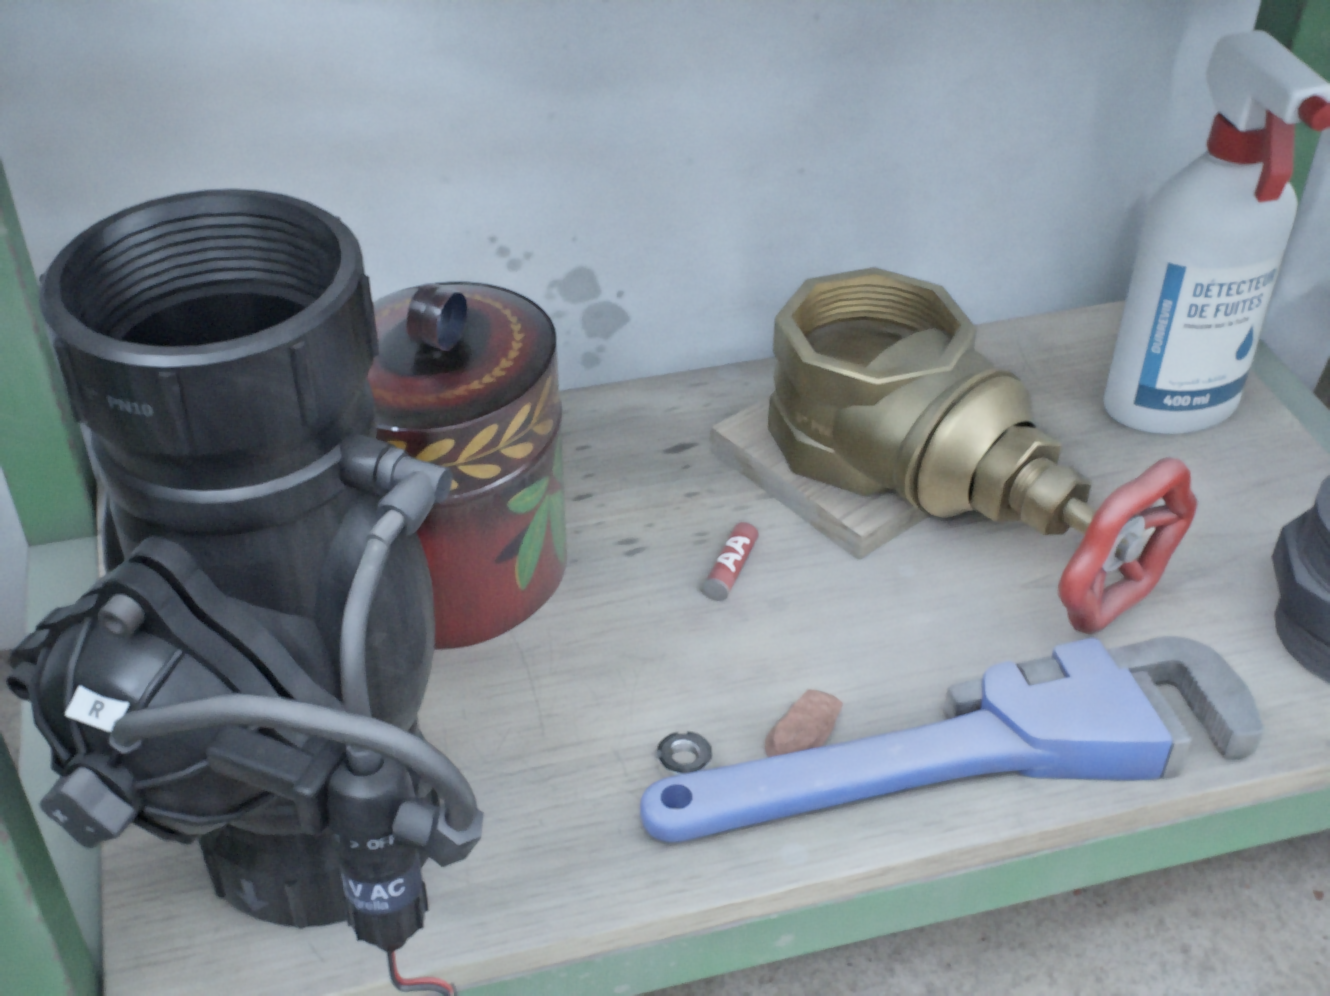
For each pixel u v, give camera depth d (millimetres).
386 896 546
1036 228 1071
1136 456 941
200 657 551
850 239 1036
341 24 856
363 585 519
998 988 879
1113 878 783
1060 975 885
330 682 596
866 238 1039
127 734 513
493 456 754
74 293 540
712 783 727
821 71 952
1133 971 887
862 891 731
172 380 500
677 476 925
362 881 543
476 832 519
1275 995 876
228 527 548
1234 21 1008
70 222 887
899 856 726
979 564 871
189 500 541
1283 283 1165
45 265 899
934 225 1047
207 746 551
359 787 526
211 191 574
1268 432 959
